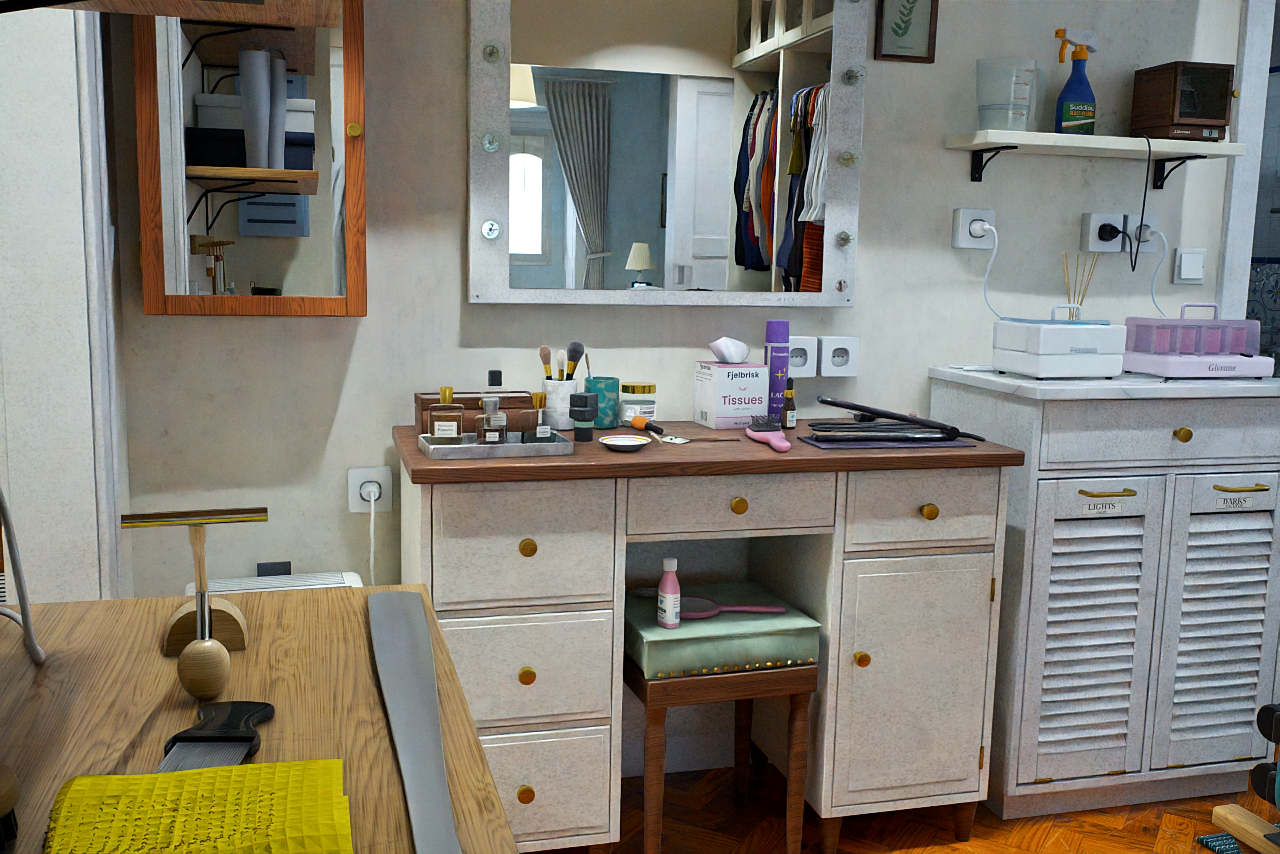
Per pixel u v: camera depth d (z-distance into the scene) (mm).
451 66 2231
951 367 2515
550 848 2027
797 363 2478
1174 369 2350
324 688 817
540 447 1964
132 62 2087
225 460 2226
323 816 581
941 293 2570
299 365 2237
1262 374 2400
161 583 2228
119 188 2111
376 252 2244
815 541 2166
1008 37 2524
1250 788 2532
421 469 1849
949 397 2492
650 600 2218
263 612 983
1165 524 2315
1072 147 2421
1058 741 2333
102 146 1835
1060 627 2290
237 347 2203
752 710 2370
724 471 1984
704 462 1972
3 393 1796
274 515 2265
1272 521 2388
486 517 1911
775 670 2080
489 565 1924
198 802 600
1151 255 2696
